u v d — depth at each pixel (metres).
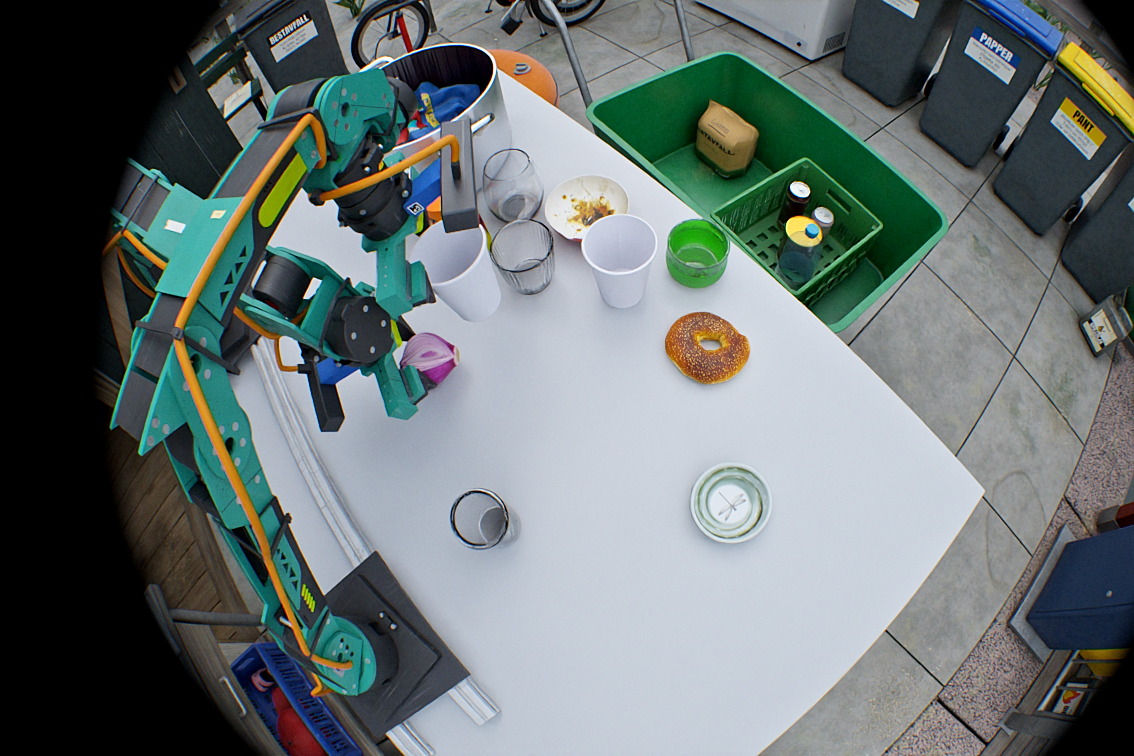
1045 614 1.133
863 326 1.701
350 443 0.609
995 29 1.369
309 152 0.271
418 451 0.610
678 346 0.643
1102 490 1.436
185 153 0.983
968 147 1.968
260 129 0.260
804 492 0.601
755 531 0.561
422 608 0.530
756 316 0.695
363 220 0.384
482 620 0.530
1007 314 1.748
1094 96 1.149
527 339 0.675
